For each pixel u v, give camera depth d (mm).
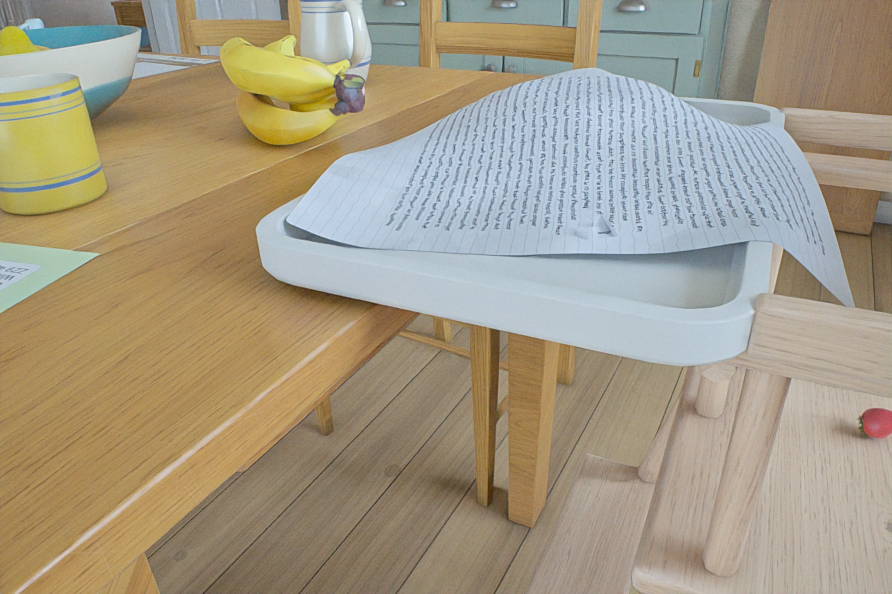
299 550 1142
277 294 377
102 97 713
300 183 548
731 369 347
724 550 388
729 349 286
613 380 1547
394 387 1551
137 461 258
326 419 1387
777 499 452
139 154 643
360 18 816
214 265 414
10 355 329
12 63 619
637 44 2027
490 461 1167
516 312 311
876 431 490
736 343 286
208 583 1086
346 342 346
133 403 291
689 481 470
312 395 328
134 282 396
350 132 689
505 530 1168
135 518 244
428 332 1760
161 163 613
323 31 847
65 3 5623
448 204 448
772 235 350
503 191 447
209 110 802
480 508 1215
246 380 304
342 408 1487
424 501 1235
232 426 281
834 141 572
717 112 627
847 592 385
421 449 1361
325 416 1382
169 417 282
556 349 1040
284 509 1227
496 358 1070
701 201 403
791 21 2136
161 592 1072
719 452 495
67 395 298
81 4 5750
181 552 1144
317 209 416
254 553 1139
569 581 704
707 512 445
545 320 306
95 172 523
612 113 470
